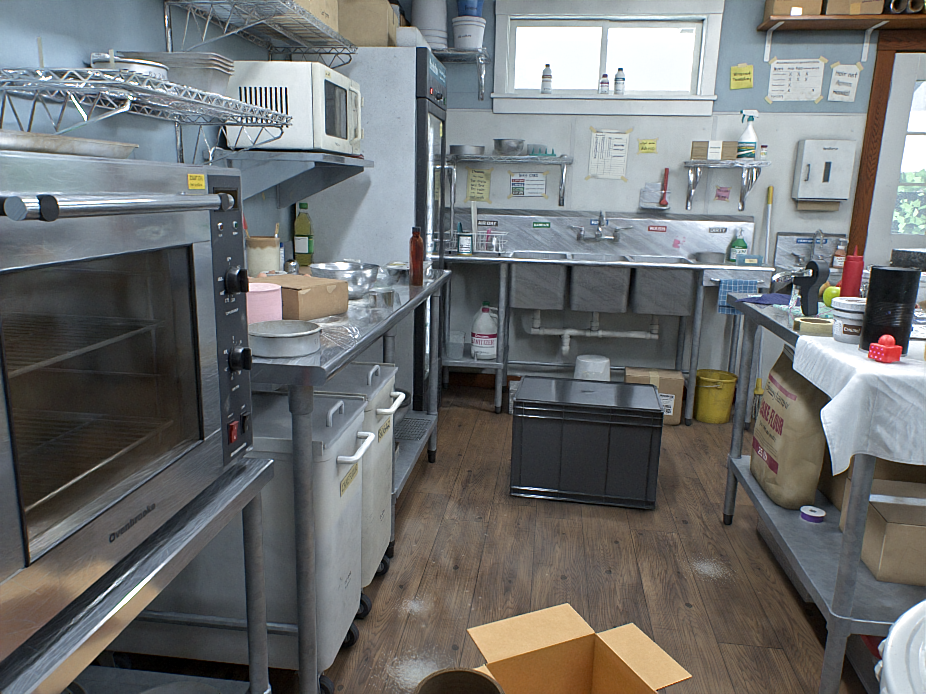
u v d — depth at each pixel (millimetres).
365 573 2033
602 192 4192
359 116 2704
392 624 2069
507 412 4048
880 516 1851
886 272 1604
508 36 4071
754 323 2557
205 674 1842
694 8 3902
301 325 1607
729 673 1900
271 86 2386
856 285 2176
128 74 1478
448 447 3480
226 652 1703
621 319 4342
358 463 1824
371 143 3129
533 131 4165
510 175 4236
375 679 1839
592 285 3795
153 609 1701
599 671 1696
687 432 3794
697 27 4028
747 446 3609
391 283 2640
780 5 3647
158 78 1521
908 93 3882
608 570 2394
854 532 1634
